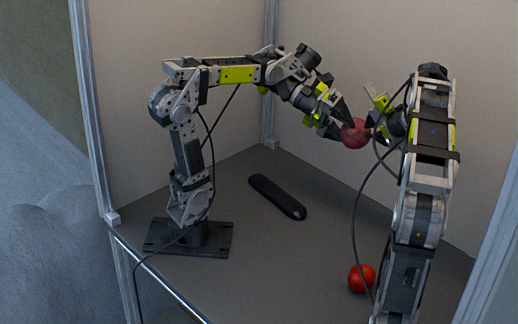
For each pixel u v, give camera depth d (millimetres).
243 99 1572
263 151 1669
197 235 1258
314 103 1222
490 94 1092
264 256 1277
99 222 2130
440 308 1143
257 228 1362
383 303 880
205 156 1564
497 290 543
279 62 1166
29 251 1963
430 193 754
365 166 1453
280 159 1634
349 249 1305
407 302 869
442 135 833
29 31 3299
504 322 750
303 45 1231
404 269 847
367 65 1317
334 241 1329
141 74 1275
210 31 1368
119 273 1485
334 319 1117
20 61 3661
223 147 1602
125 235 1320
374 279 1168
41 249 1981
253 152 1663
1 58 4041
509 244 509
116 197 1388
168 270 1225
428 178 755
